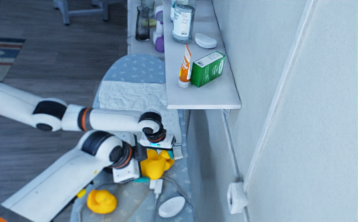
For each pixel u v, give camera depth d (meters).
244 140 1.049
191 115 2.200
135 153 0.766
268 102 0.860
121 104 1.460
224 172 1.284
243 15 1.107
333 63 0.571
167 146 1.149
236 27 1.187
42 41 2.995
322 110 0.600
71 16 3.419
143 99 1.521
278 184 0.780
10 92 0.969
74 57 2.943
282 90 0.761
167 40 1.262
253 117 0.971
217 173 1.400
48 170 0.584
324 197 0.584
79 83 2.713
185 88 1.074
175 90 1.053
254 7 0.997
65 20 3.237
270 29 0.863
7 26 3.027
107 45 3.203
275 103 0.782
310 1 0.632
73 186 0.589
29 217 0.520
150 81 1.633
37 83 2.593
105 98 1.462
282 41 0.785
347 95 0.528
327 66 0.589
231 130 1.205
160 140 1.133
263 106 0.894
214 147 1.475
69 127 1.035
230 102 1.079
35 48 2.898
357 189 0.496
